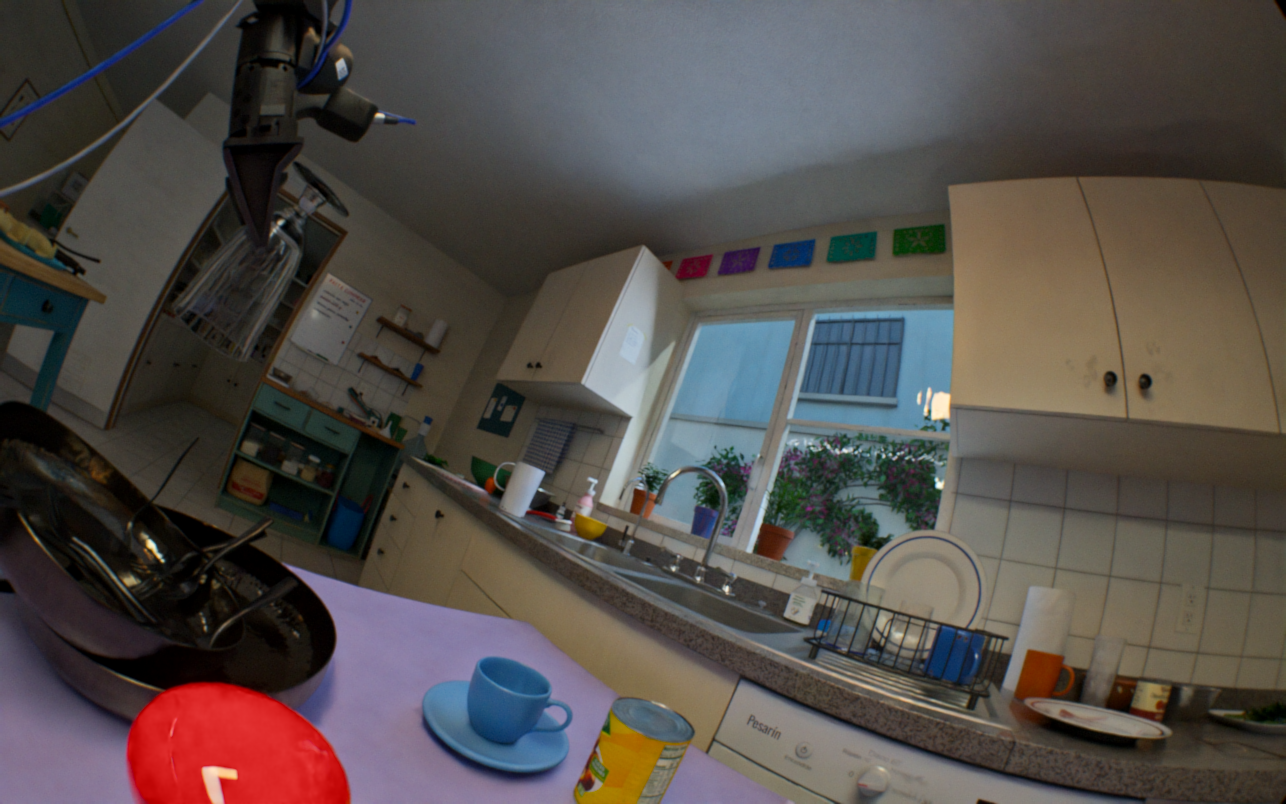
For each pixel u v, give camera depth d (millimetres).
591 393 1719
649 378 1886
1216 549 331
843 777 369
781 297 1680
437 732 271
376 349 2864
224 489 1931
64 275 499
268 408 2026
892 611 511
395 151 2022
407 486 1682
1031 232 697
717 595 1111
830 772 383
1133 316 476
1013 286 702
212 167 1719
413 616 525
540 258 2770
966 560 618
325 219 2454
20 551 54
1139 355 454
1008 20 528
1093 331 541
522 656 561
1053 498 710
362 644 377
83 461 172
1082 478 669
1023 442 712
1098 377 514
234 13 974
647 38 1077
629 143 1576
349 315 2684
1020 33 537
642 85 1274
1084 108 581
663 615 646
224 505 1845
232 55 1265
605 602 760
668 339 1977
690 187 1708
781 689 473
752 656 523
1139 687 288
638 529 1553
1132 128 506
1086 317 559
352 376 2750
